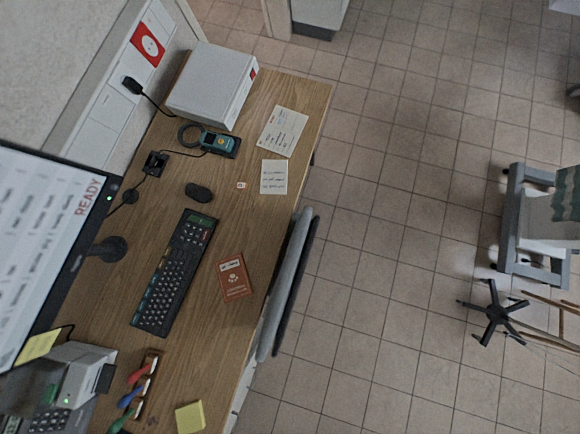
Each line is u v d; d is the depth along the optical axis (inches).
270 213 23.94
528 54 62.41
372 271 50.66
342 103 59.39
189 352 21.24
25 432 18.08
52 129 17.91
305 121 26.01
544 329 48.15
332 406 45.32
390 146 56.85
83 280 22.59
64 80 17.76
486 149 56.65
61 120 17.95
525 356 47.10
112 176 17.91
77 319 21.85
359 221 52.97
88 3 17.84
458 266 50.84
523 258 49.92
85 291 22.37
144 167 23.96
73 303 22.15
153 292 21.75
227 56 25.11
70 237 16.10
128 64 20.49
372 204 53.82
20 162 12.42
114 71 19.29
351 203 53.87
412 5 65.96
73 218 15.93
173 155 25.32
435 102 59.39
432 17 65.08
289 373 46.55
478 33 63.90
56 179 14.28
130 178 24.77
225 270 22.52
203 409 20.29
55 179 14.23
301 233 17.41
